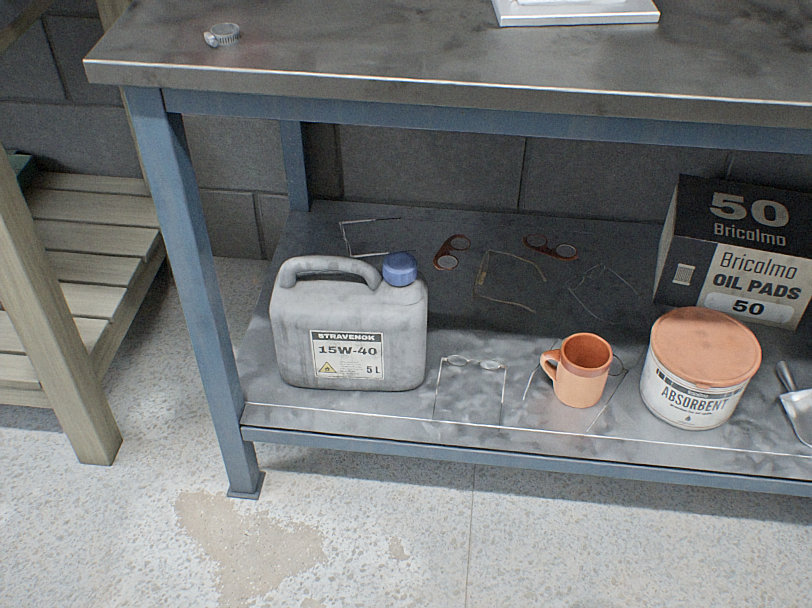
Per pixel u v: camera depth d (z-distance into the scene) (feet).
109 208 5.668
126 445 5.174
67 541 4.686
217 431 4.468
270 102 2.965
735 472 4.176
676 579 4.522
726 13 3.112
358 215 5.787
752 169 5.352
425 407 4.480
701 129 2.833
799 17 3.088
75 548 4.654
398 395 4.542
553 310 5.033
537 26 3.030
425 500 4.885
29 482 4.974
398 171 5.703
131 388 5.514
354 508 4.845
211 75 2.820
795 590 4.476
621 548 4.658
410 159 5.620
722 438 4.331
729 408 4.279
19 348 4.707
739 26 3.032
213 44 2.879
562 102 2.731
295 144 5.370
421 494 4.915
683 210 4.853
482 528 4.750
